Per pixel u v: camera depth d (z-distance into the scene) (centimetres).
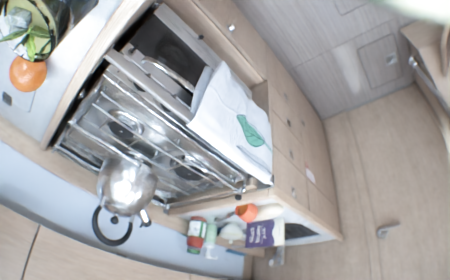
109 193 55.4
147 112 51.0
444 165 89.5
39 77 31.9
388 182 109.3
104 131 53.4
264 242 83.0
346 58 123.8
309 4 102.6
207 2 79.8
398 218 94.9
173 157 59.1
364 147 131.8
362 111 146.6
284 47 124.7
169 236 99.8
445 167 88.6
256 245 84.5
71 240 53.0
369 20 102.5
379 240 95.7
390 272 82.3
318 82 140.9
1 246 36.1
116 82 42.7
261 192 67.2
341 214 118.8
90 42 31.4
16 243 39.9
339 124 154.7
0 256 34.7
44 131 54.8
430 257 72.3
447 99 78.4
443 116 93.3
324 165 127.8
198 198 81.3
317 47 121.5
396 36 105.6
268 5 106.3
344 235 110.4
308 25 111.8
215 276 110.4
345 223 114.1
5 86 40.8
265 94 94.1
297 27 113.8
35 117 49.7
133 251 82.8
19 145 54.7
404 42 107.1
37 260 42.6
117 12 25.5
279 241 79.1
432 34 83.1
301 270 114.3
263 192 66.7
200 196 80.5
